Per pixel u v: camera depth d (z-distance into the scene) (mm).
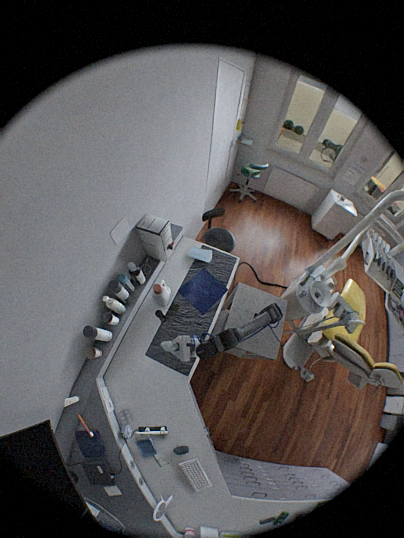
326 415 1369
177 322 1062
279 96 1137
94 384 788
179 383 918
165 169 819
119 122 380
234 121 1405
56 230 414
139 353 982
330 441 1207
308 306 1064
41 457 326
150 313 1083
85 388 774
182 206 1328
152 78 324
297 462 1153
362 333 1766
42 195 310
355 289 1322
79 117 255
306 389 1532
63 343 625
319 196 2225
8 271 298
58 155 284
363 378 702
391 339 1559
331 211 1890
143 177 692
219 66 521
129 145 494
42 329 485
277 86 1015
